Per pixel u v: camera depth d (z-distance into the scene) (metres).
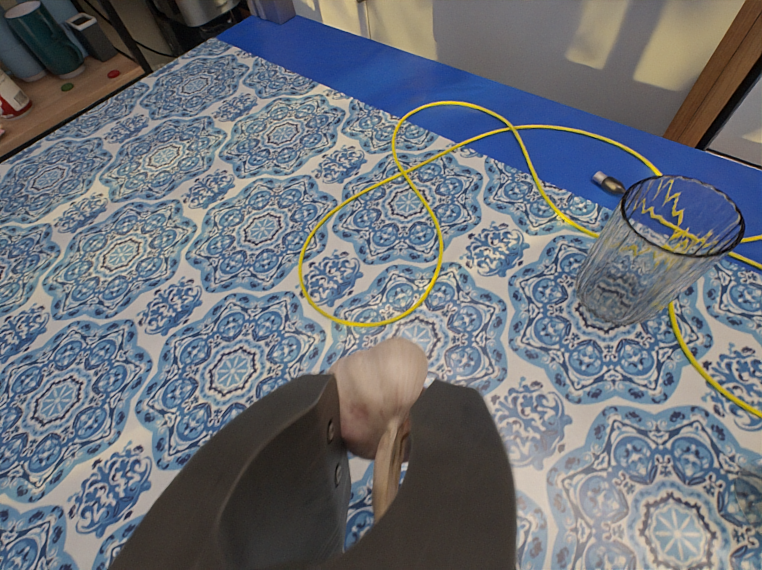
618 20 0.604
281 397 0.122
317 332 0.330
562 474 0.254
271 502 0.102
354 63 0.542
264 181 0.437
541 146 0.413
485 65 0.815
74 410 0.320
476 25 0.768
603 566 0.227
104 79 0.934
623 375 0.281
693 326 0.293
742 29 0.387
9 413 0.326
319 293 0.350
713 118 0.454
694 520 0.233
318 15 1.054
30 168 0.507
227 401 0.308
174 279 0.379
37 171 0.501
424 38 0.872
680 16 0.552
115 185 0.466
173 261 0.392
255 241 0.392
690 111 0.464
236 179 0.445
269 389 0.309
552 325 0.307
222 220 0.413
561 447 0.262
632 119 0.691
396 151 0.436
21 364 0.350
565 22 0.657
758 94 0.412
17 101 0.870
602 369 0.285
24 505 0.286
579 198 0.369
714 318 0.294
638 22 0.589
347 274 0.357
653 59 0.608
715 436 0.254
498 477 0.083
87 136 0.529
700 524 0.231
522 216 0.367
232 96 0.536
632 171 0.380
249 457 0.093
